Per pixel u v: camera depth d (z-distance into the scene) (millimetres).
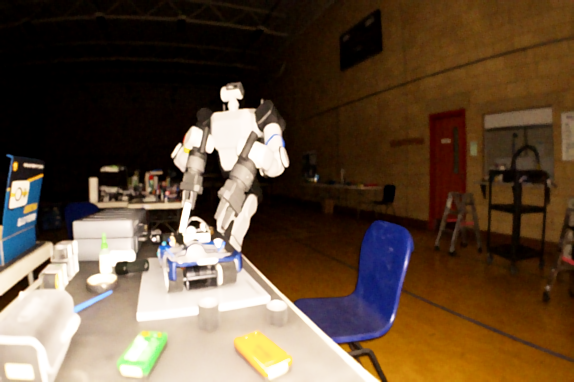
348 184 8285
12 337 245
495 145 6387
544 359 1313
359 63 8269
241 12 13201
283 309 524
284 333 494
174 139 24751
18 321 277
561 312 1769
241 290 652
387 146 7317
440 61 5537
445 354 1683
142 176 23715
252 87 18653
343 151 9252
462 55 4982
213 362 402
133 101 22472
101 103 21915
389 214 7289
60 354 317
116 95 22430
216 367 391
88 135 21582
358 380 359
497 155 6343
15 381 239
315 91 10863
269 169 1231
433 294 2679
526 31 3588
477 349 1655
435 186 5964
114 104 22404
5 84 12553
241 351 414
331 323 1214
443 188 5752
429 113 5943
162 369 372
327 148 10175
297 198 12564
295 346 452
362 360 1755
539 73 3470
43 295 364
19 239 804
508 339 1666
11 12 8717
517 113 4078
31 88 15564
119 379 334
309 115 11375
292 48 12712
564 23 2860
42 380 260
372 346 1906
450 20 5155
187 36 15318
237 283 696
